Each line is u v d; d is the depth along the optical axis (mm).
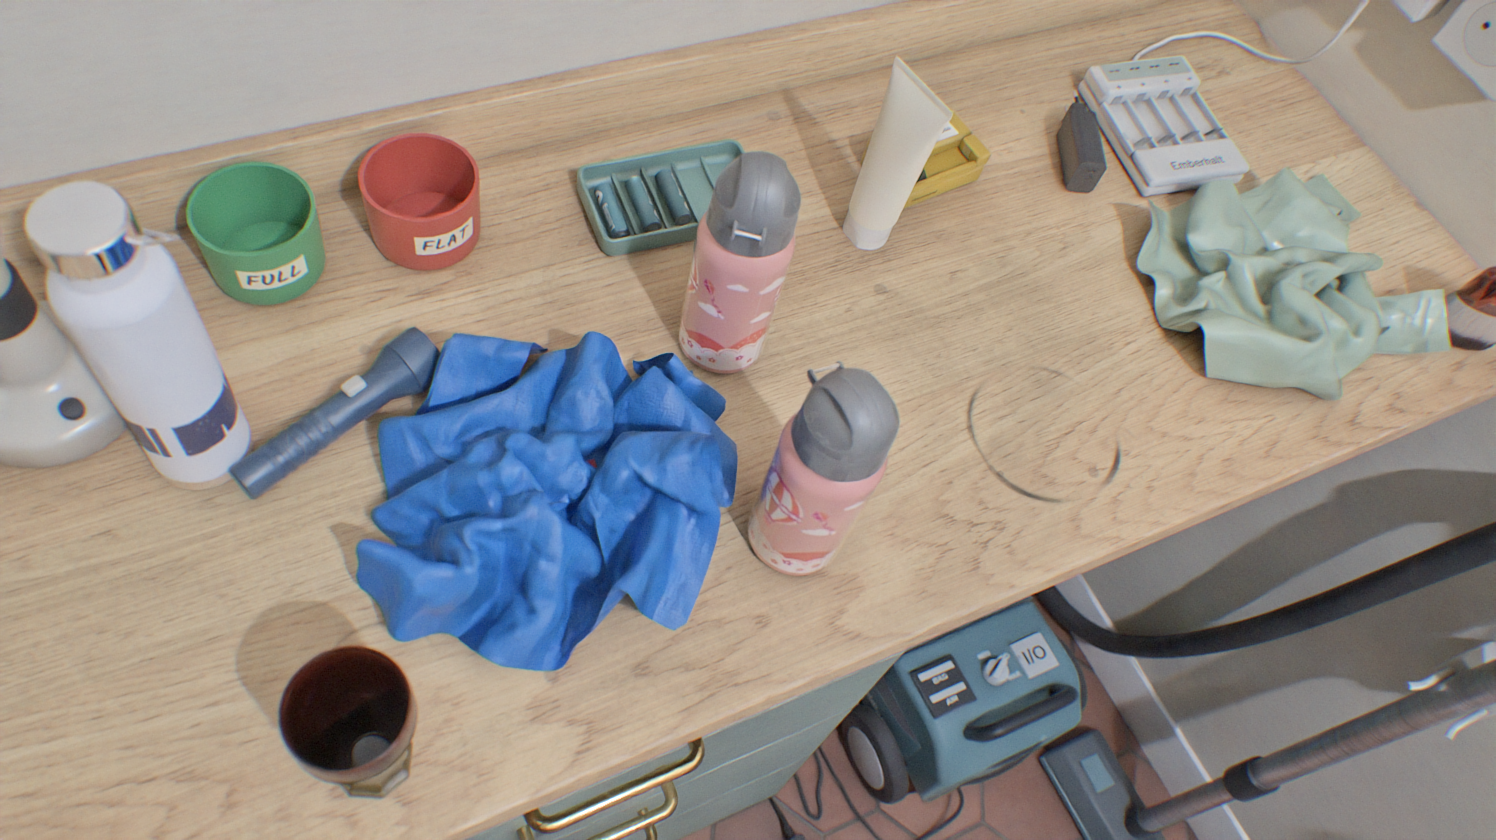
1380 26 1004
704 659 702
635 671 692
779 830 1533
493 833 844
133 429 647
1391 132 1025
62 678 639
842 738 1610
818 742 1207
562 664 679
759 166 663
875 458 609
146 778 620
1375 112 1033
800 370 823
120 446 715
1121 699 1681
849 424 590
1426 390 905
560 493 677
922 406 824
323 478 725
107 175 746
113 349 566
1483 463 1044
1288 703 1373
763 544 719
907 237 904
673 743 686
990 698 1448
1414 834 1257
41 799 607
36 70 672
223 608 673
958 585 755
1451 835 1211
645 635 704
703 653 704
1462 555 1015
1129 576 1582
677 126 928
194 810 615
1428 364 920
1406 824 1263
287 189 784
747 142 931
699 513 687
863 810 1563
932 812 1576
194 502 704
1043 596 1740
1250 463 842
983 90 1006
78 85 693
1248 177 1001
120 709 636
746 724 918
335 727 610
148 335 567
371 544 636
